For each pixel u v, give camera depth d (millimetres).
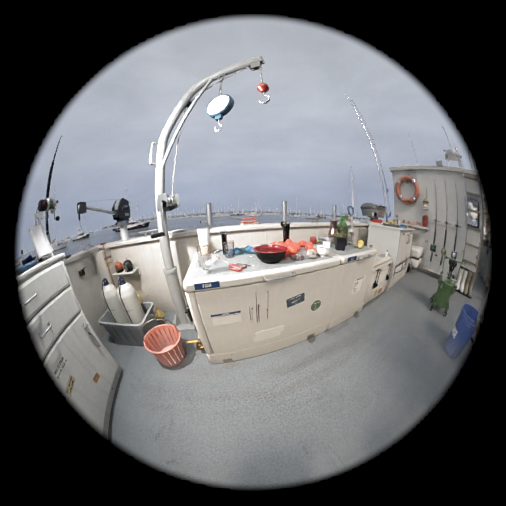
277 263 739
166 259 919
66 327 168
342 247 904
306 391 491
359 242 941
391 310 915
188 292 569
